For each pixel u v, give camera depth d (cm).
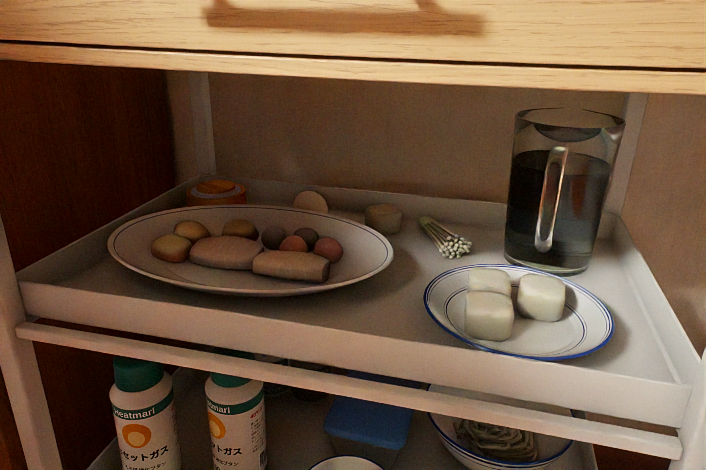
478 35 31.0
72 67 65.4
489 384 41.8
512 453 69.7
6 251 48.4
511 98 73.4
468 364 41.6
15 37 38.5
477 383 42.1
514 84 31.6
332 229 66.0
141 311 47.9
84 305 49.4
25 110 59.6
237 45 34.7
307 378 43.9
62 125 64.8
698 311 77.9
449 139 77.5
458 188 79.8
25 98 59.4
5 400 61.7
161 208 73.2
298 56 35.1
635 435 38.7
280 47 34.0
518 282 55.7
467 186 79.4
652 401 39.0
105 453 67.7
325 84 79.0
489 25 30.6
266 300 54.3
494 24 30.6
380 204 72.4
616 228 68.6
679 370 44.0
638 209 74.7
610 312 53.4
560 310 49.3
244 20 34.0
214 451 65.2
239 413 62.0
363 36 32.5
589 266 62.8
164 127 84.8
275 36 33.9
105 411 78.6
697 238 74.2
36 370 53.3
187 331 47.5
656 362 46.1
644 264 55.9
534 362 40.2
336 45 33.1
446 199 73.8
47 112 62.5
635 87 30.2
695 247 74.7
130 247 60.2
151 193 83.3
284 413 81.1
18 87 58.5
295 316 51.6
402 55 32.4
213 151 82.3
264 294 50.1
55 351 67.8
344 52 33.2
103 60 37.7
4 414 61.8
